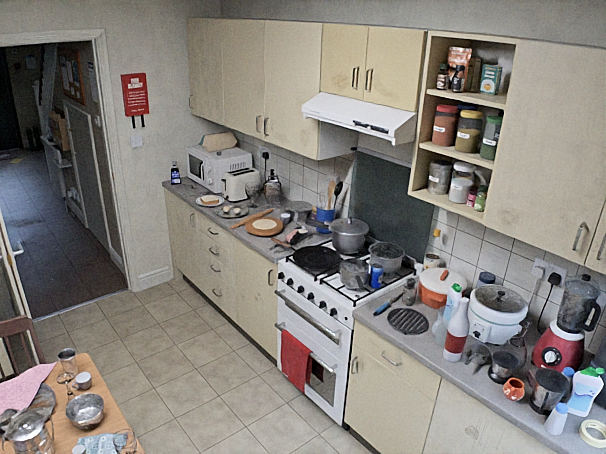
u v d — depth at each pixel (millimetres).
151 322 3395
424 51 1782
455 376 1721
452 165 1969
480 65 1915
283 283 2537
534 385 1553
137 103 3171
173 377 2893
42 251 4301
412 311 2102
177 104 3419
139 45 3073
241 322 3118
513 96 1533
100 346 3123
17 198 5477
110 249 4151
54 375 1858
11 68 6924
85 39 2872
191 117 3533
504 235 2050
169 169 3573
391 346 1984
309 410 2690
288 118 2543
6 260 2174
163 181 3551
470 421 1732
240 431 2532
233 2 3201
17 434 1385
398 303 2157
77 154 4335
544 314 1987
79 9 2741
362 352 2156
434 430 1905
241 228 2837
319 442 2482
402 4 2138
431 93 1825
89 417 1670
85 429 1620
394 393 2050
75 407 1675
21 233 4628
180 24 3203
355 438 2508
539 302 1993
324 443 2476
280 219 2974
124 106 3151
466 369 1757
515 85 1517
